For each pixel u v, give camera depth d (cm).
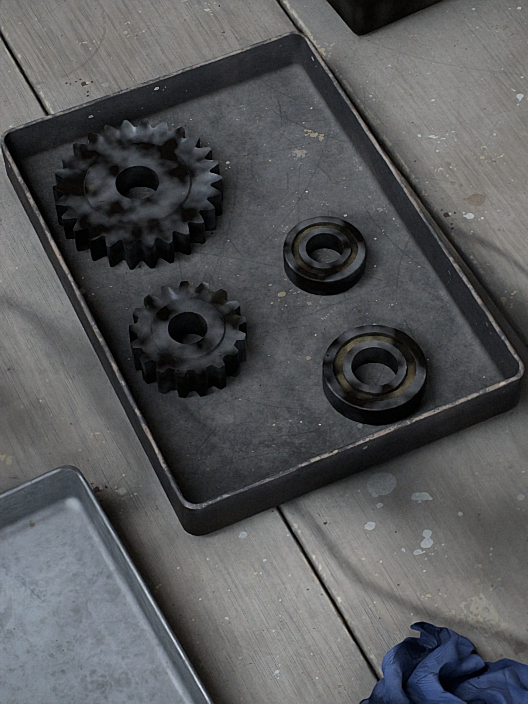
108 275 111.1
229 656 96.9
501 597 98.6
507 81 119.8
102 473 103.5
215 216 113.4
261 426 104.6
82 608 98.3
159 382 105.2
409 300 109.5
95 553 100.2
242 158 116.2
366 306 109.3
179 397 105.9
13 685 95.9
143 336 105.9
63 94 120.2
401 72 120.4
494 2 123.9
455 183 114.9
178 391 105.3
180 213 111.3
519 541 100.3
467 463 103.4
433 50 121.5
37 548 100.5
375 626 97.8
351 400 103.5
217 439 104.2
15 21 124.1
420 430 101.9
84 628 97.6
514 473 102.9
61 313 110.0
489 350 106.5
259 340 108.1
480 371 106.4
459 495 102.0
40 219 109.6
